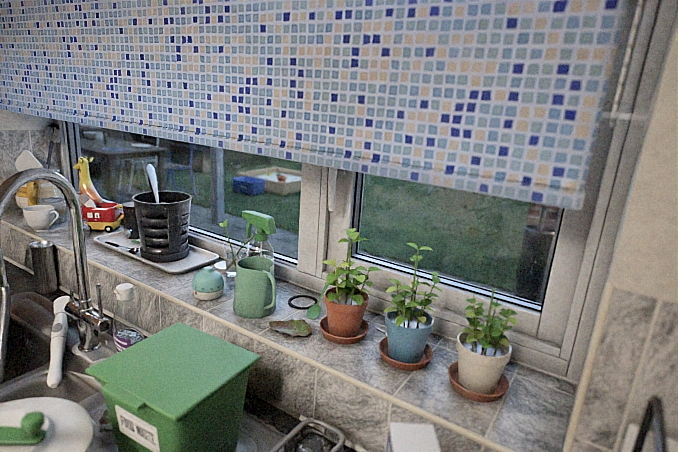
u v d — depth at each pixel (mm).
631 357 530
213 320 958
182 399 637
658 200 484
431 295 787
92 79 1102
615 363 541
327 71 732
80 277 992
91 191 1486
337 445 735
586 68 536
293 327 930
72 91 1162
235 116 865
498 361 722
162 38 933
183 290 1067
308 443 756
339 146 749
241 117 857
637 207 496
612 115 540
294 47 758
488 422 698
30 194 1476
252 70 818
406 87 664
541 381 812
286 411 881
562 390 791
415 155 678
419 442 570
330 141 757
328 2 705
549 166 580
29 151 1504
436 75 635
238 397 740
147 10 940
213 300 1028
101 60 1065
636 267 508
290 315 986
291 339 890
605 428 563
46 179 864
